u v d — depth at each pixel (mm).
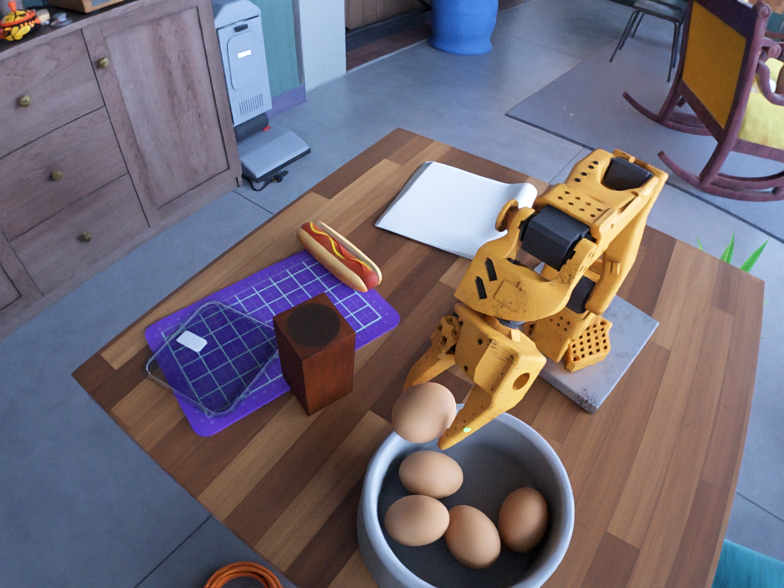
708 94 2013
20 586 952
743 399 513
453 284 633
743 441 476
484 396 307
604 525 422
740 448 470
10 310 1409
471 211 732
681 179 2179
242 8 1714
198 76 1589
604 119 2561
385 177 796
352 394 520
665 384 530
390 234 698
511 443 434
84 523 1080
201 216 1904
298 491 446
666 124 2512
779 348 1495
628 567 394
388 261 660
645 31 3929
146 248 1772
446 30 3067
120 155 1496
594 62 3194
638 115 2634
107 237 1606
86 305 1573
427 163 821
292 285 622
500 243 311
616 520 425
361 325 580
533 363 298
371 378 534
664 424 495
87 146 1384
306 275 635
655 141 2426
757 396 1363
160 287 1637
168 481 1176
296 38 2320
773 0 2605
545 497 407
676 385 529
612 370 524
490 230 696
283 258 661
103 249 1615
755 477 1178
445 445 339
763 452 1229
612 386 510
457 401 516
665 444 478
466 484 436
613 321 573
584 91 2812
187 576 1019
